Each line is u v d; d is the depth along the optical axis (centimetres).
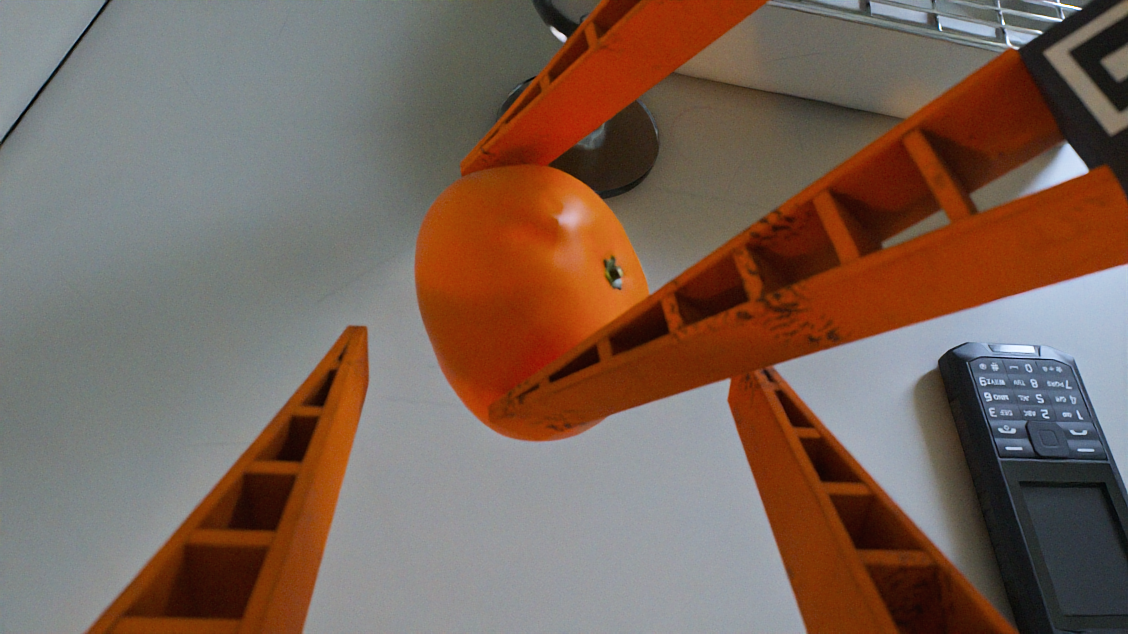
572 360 16.2
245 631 10.1
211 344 33.0
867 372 36.7
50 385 31.1
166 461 30.3
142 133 37.9
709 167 41.9
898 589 12.4
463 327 17.8
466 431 32.6
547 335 17.6
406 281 35.8
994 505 32.9
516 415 17.1
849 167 13.2
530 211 18.0
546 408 16.8
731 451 33.7
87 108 38.3
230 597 11.9
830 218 13.1
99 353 32.1
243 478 12.8
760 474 16.1
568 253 18.0
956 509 33.8
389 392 33.0
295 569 11.8
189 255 34.9
